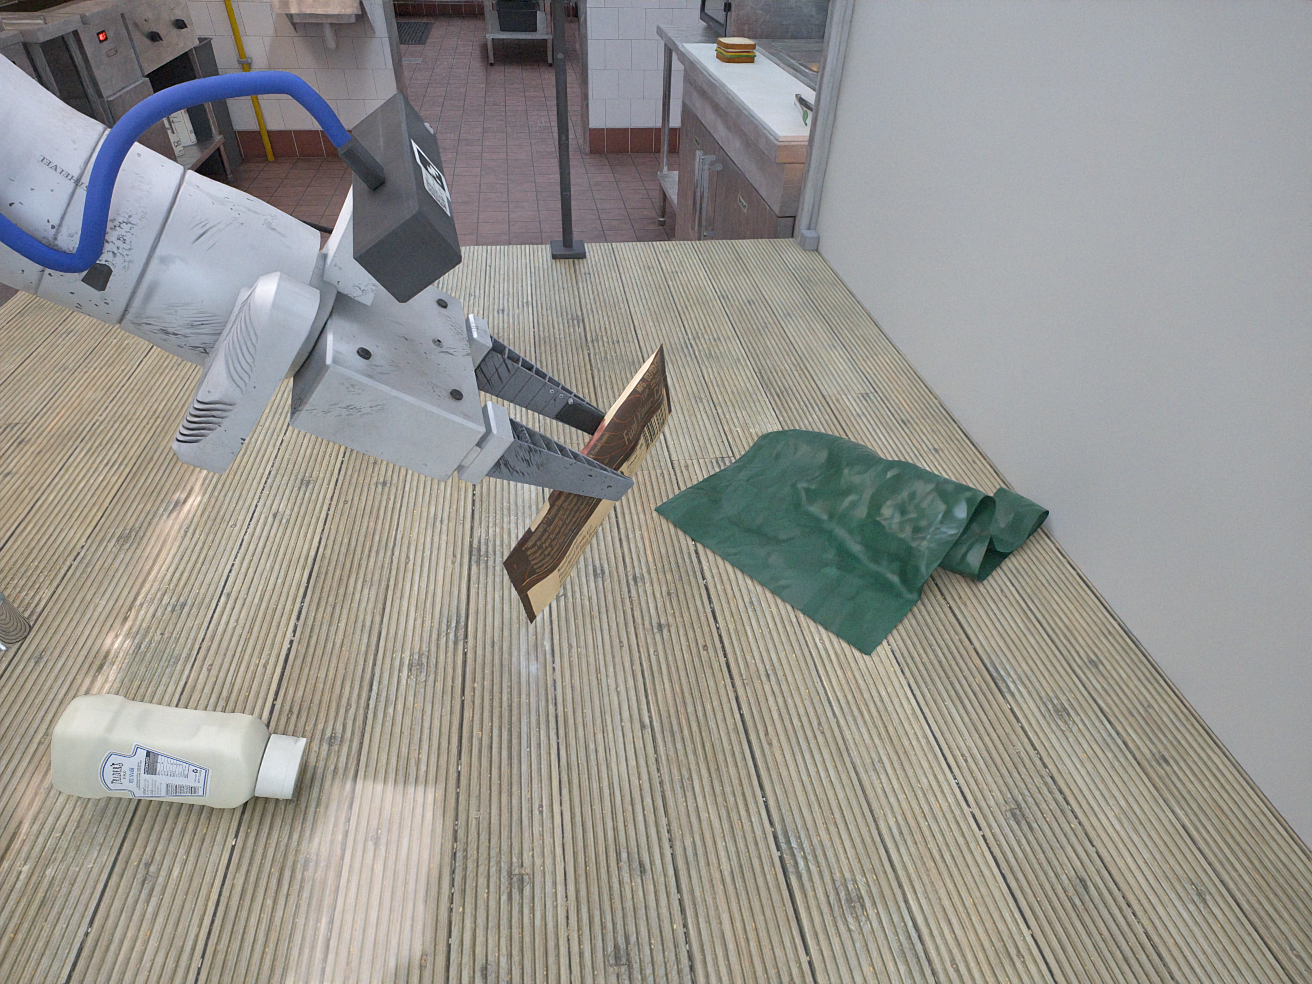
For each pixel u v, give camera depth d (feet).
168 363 3.279
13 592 2.239
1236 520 1.880
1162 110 2.014
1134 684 2.107
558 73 3.763
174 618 2.182
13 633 2.079
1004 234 2.726
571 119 17.504
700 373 3.355
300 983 1.482
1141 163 2.095
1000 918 1.616
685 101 8.715
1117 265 2.207
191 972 1.490
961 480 2.808
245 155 14.423
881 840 1.740
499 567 2.383
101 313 0.939
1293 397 1.715
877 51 3.599
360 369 1.010
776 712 1.999
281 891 1.613
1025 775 1.879
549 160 14.960
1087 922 1.615
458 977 1.498
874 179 3.723
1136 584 2.219
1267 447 1.786
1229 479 1.892
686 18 14.142
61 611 2.189
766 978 1.514
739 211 6.848
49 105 0.858
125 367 3.242
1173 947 1.582
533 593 1.367
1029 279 2.605
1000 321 2.786
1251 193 1.782
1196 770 1.905
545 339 3.554
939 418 3.132
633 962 1.529
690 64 7.974
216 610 2.210
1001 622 2.270
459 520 2.548
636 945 1.553
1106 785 1.865
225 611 2.208
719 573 2.393
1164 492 2.095
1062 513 2.520
